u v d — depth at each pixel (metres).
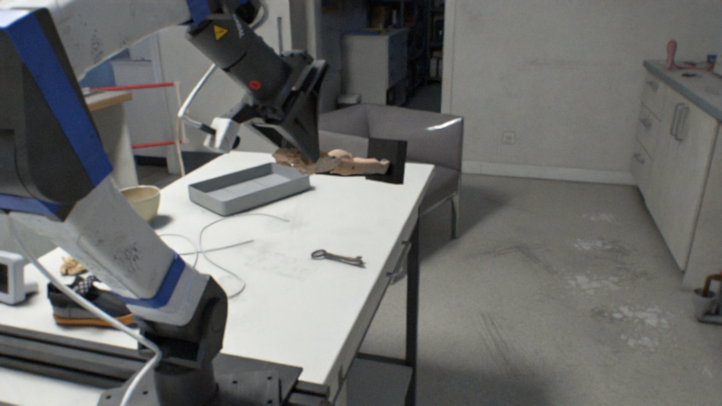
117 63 4.295
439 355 2.193
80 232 0.405
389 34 5.553
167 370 0.569
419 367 2.126
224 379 0.642
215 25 0.563
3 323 0.856
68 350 0.724
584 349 2.217
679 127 2.829
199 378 0.576
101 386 0.713
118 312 0.829
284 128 0.621
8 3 0.368
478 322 2.404
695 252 2.543
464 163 4.276
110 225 0.436
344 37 5.501
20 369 0.747
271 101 0.621
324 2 4.777
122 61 4.277
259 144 4.077
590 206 3.632
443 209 3.617
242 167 1.581
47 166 0.350
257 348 0.788
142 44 4.215
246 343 0.800
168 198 1.356
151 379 0.659
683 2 3.517
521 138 4.104
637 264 2.878
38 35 0.334
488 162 4.237
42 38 0.337
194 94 0.630
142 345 0.579
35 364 0.736
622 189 3.922
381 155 0.792
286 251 1.076
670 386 2.008
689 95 2.612
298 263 1.029
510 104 4.035
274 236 1.141
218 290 0.587
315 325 0.840
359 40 5.480
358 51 5.523
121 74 4.328
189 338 0.561
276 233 1.155
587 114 3.918
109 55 0.419
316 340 0.804
